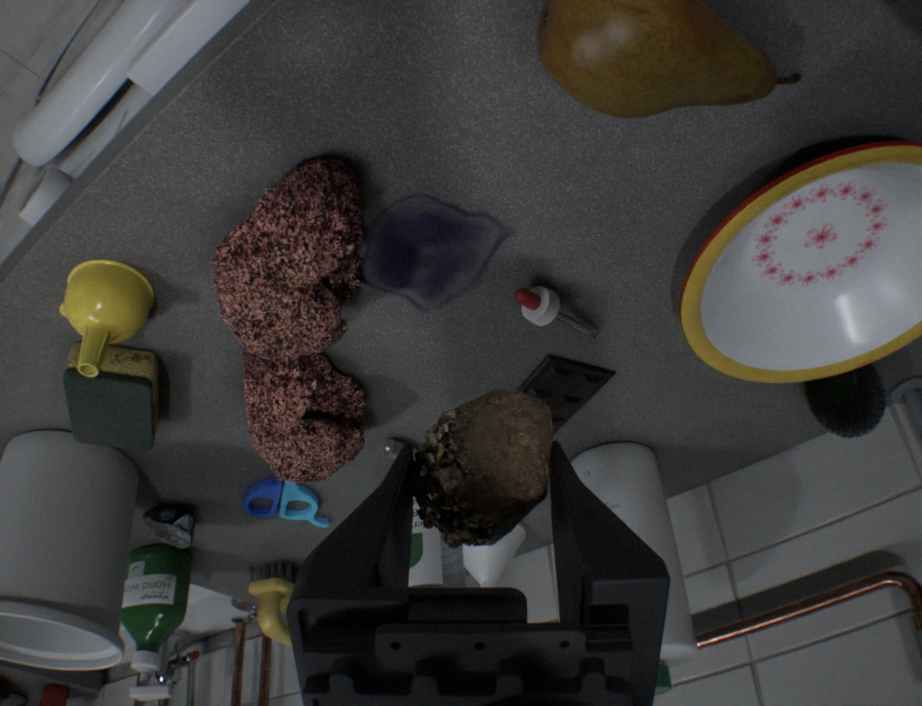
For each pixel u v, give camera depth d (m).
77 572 0.559
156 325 0.527
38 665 0.614
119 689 1.309
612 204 0.466
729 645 0.683
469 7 0.359
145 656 0.739
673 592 0.604
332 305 0.444
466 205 0.460
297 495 0.715
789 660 0.639
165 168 0.422
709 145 0.433
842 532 0.663
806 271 0.514
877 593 0.616
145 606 0.762
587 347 0.577
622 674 0.177
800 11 0.364
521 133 0.421
